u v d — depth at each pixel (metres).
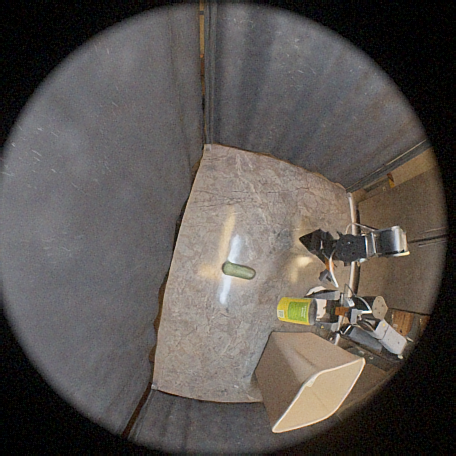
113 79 0.086
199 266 0.547
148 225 0.316
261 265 0.558
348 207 0.651
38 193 0.058
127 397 0.198
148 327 0.425
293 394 0.178
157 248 0.389
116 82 0.093
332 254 0.271
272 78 0.279
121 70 0.086
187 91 0.291
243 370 0.445
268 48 0.179
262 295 0.532
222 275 0.544
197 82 0.301
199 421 0.257
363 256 0.167
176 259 0.549
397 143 0.227
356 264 1.313
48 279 0.077
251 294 0.531
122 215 0.207
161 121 0.230
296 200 0.632
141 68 0.107
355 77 0.141
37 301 0.060
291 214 0.614
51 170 0.066
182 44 0.146
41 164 0.053
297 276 0.553
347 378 0.187
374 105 0.178
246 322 0.504
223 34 0.158
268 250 0.573
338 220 0.626
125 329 0.251
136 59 0.089
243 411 0.328
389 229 0.152
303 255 0.575
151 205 0.323
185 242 0.565
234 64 0.265
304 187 0.653
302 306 0.279
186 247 0.561
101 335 0.166
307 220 0.613
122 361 0.223
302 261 0.569
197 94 0.341
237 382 0.426
